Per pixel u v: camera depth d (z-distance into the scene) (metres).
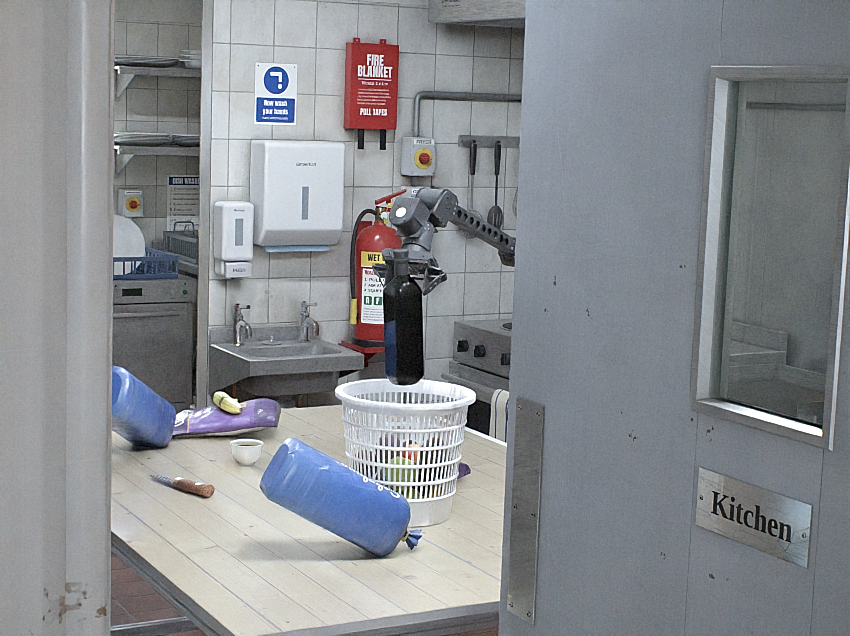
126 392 3.690
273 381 4.918
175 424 4.038
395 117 5.288
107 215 0.634
